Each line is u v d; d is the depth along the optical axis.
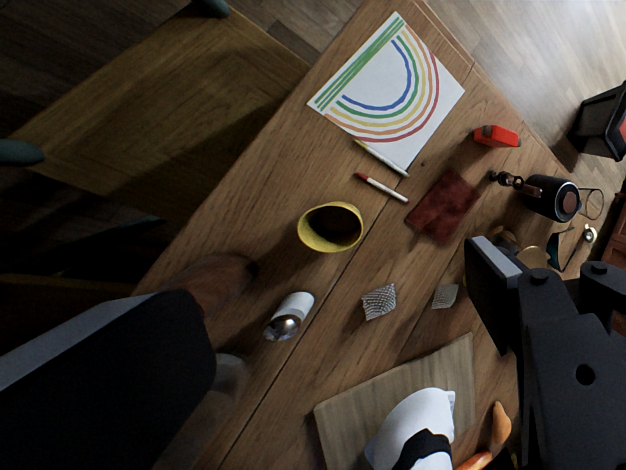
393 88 0.385
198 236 0.282
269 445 0.365
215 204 0.286
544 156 0.650
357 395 0.427
